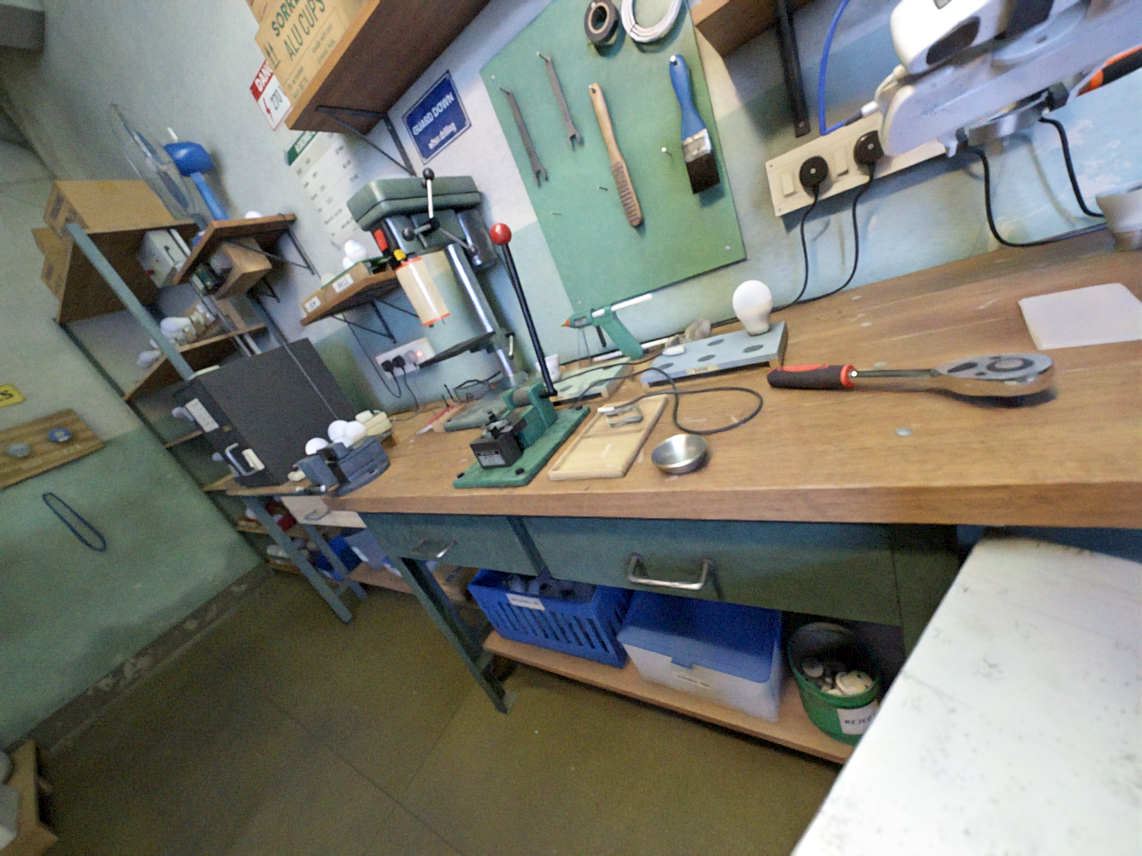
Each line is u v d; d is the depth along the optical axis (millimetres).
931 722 224
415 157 1066
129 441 2216
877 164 638
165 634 2230
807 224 751
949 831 188
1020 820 183
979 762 204
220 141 1389
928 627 266
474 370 1370
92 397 2129
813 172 655
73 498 2033
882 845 192
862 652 677
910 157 617
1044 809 183
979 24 299
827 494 333
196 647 2198
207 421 1294
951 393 374
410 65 895
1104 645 225
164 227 1569
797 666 722
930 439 332
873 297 671
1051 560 273
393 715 1289
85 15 1388
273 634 2008
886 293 664
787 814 746
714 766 851
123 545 2148
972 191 634
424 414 1403
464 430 929
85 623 2012
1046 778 191
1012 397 328
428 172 799
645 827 807
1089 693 210
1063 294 446
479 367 1352
